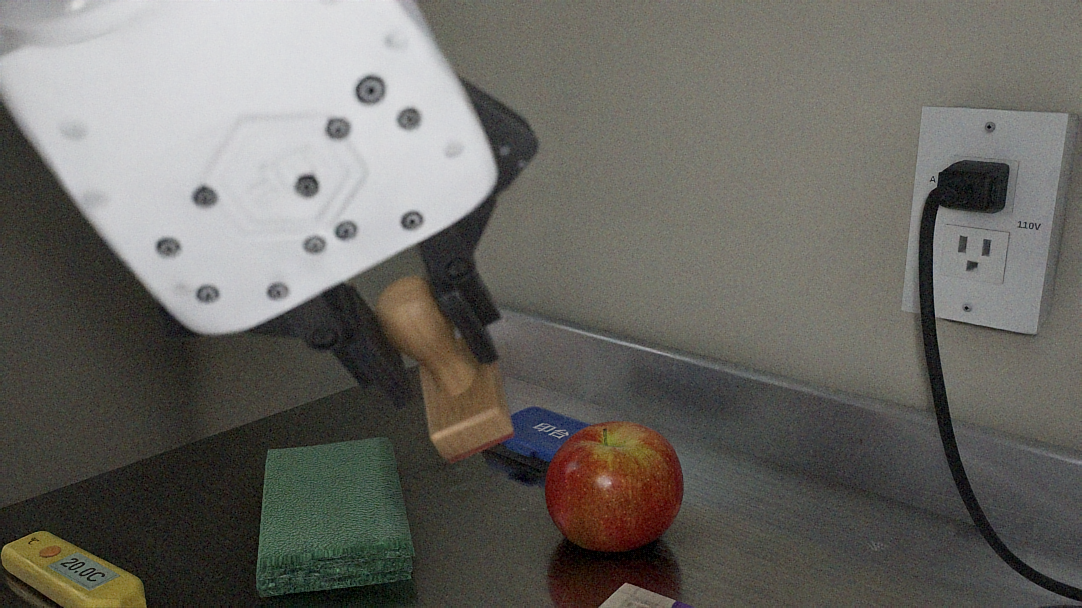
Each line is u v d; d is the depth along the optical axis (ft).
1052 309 1.851
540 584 1.772
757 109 2.166
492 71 2.668
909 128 1.954
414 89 0.811
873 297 2.082
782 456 2.235
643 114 2.370
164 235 0.825
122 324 3.979
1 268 3.592
